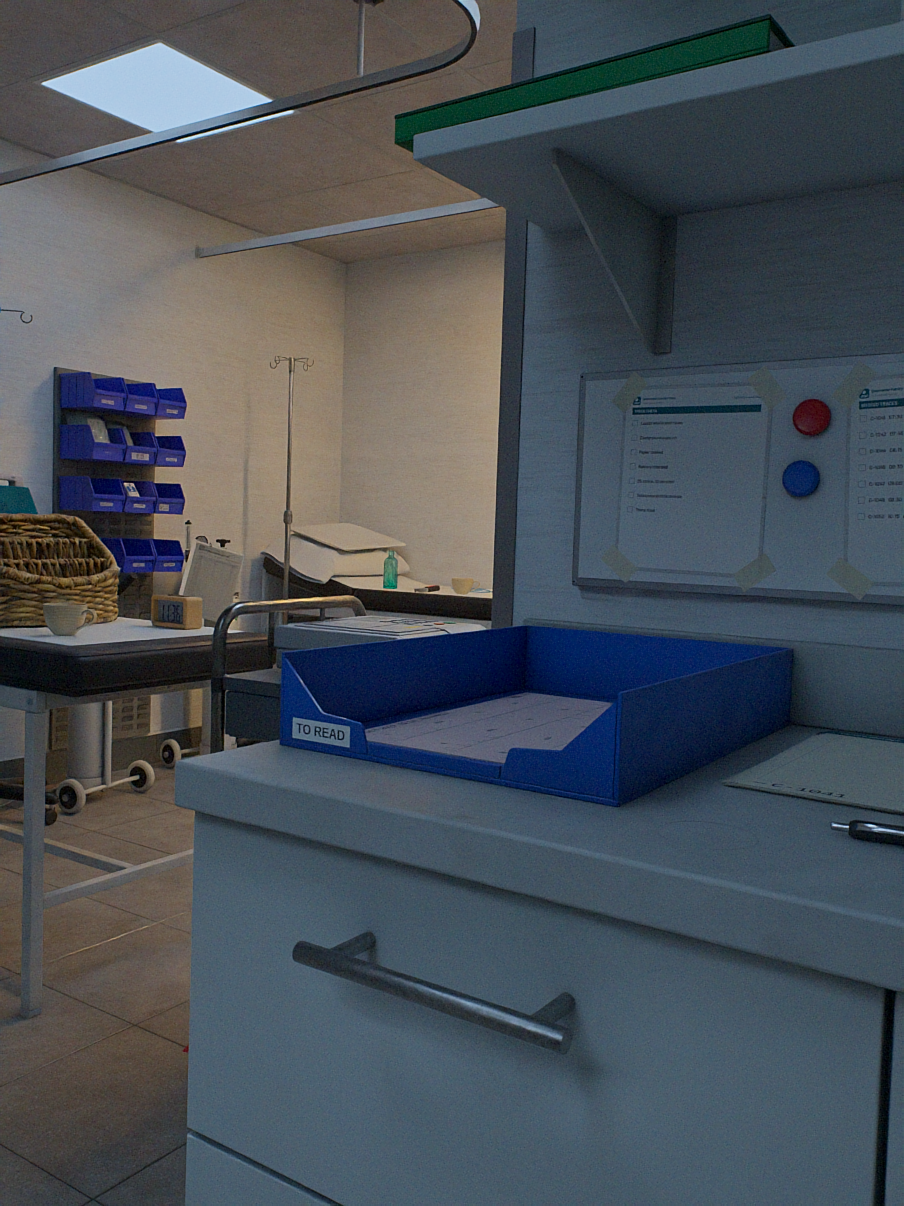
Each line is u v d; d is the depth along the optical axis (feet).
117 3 8.939
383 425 16.951
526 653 3.321
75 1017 7.068
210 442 15.098
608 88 2.400
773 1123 1.564
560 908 1.756
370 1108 2.000
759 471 2.931
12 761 12.775
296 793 2.013
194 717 15.162
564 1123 1.764
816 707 2.858
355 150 12.149
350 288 17.253
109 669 6.805
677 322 3.107
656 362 3.148
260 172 13.014
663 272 3.110
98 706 12.363
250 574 15.913
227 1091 2.218
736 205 2.977
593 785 1.965
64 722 13.293
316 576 15.101
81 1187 5.284
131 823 11.634
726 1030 1.600
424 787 2.044
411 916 1.932
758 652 2.917
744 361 2.998
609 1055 1.713
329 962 1.858
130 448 13.029
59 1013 7.119
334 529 16.424
